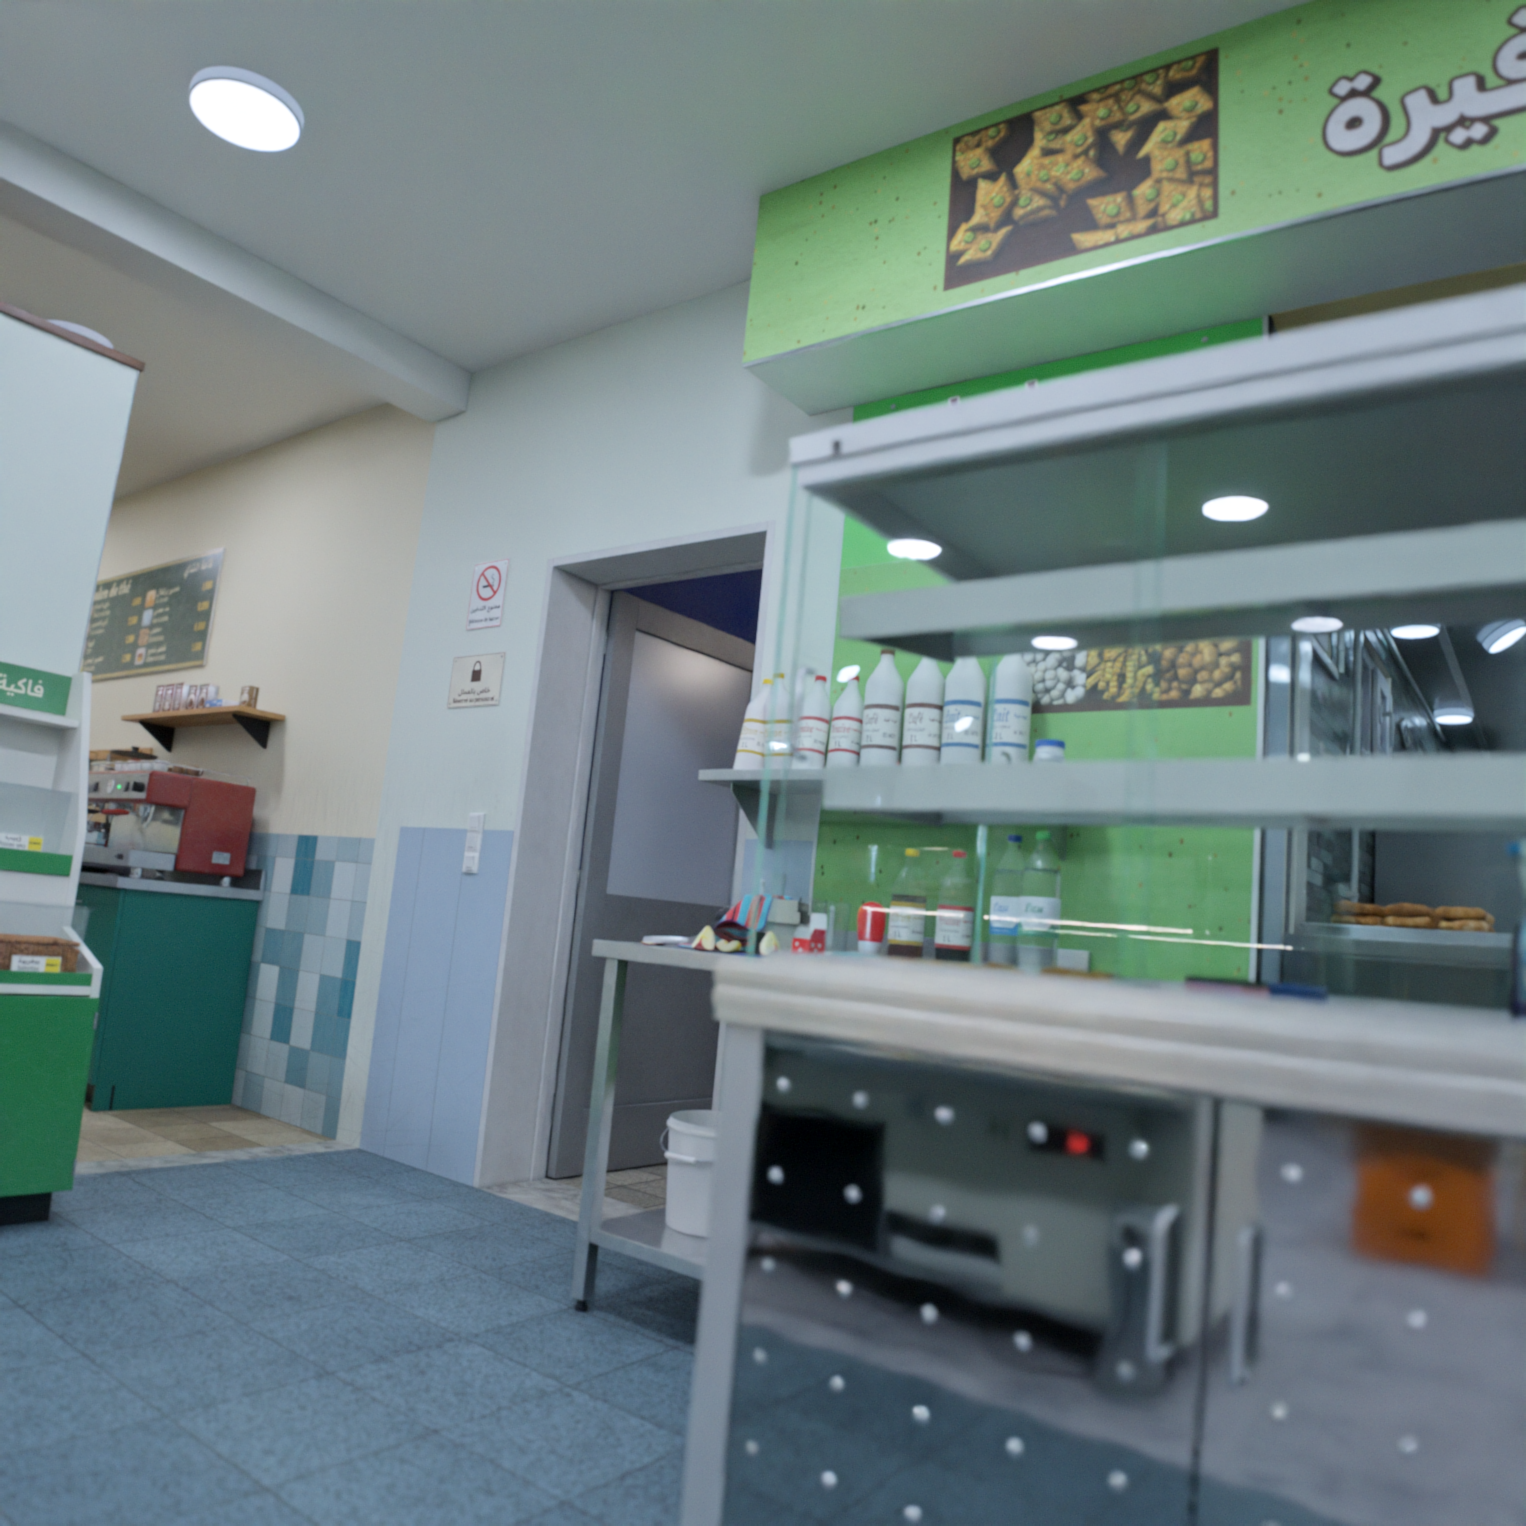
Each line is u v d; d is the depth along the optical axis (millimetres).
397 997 4131
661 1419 2102
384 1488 1738
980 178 2811
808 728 3056
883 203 2983
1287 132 2356
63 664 3321
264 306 3810
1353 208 2246
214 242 3662
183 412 5144
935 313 2820
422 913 4128
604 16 2626
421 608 4457
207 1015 4584
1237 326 2704
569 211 3414
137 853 4419
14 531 3210
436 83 2895
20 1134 2739
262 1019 4630
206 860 4635
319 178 3334
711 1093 4616
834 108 2874
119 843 4876
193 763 5343
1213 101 2470
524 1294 2729
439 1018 3974
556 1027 4015
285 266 3840
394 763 4385
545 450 4174
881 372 3142
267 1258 2780
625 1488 1823
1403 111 2216
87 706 3250
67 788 3205
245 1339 2260
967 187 2830
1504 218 2214
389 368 4223
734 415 3639
